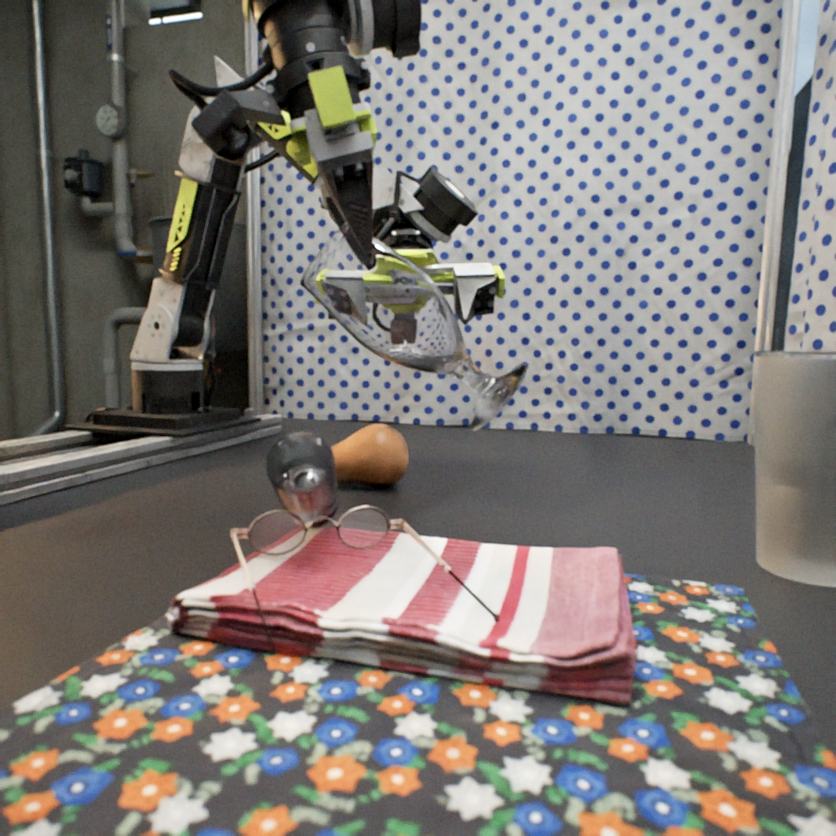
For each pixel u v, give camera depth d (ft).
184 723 0.825
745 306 3.371
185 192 2.631
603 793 0.708
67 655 1.003
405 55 1.634
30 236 7.456
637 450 3.086
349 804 0.685
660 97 3.418
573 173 3.528
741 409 3.435
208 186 2.608
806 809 0.689
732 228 3.338
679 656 1.026
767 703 0.894
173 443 2.613
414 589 1.203
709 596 1.276
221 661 0.986
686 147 3.380
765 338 3.264
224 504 1.943
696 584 1.340
